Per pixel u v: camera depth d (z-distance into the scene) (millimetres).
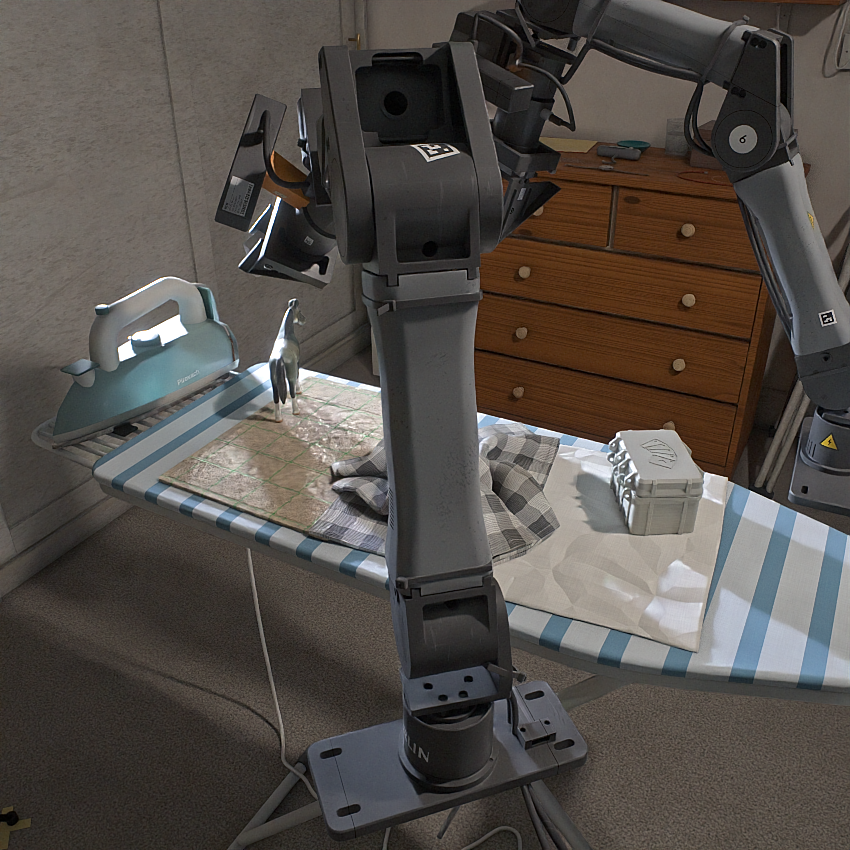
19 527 1991
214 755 1596
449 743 523
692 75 776
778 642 671
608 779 1543
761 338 2215
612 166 2231
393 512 502
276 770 1566
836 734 1623
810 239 795
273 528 814
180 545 2179
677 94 2394
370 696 1727
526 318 2460
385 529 804
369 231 434
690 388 2305
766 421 2685
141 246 2141
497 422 997
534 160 903
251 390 1075
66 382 2029
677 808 1486
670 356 2292
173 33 2051
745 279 2100
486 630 509
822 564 758
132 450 945
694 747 1604
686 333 2240
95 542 2190
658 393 2359
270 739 1630
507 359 2555
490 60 879
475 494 492
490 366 2597
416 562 489
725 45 755
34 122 1780
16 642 1862
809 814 1467
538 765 558
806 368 845
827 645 667
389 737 580
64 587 2030
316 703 1711
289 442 951
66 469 2092
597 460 917
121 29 1920
